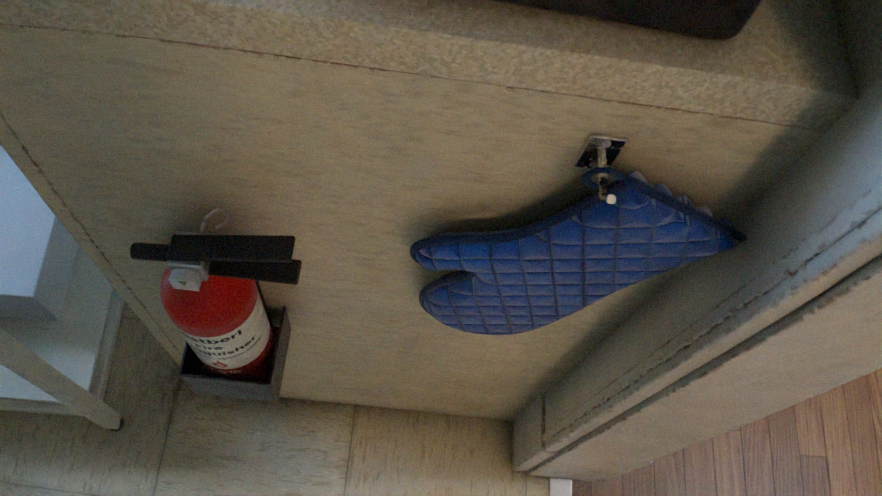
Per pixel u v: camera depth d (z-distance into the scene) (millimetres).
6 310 1009
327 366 980
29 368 794
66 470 1094
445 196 518
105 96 438
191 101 436
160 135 474
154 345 1195
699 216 464
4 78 427
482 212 536
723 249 483
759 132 418
